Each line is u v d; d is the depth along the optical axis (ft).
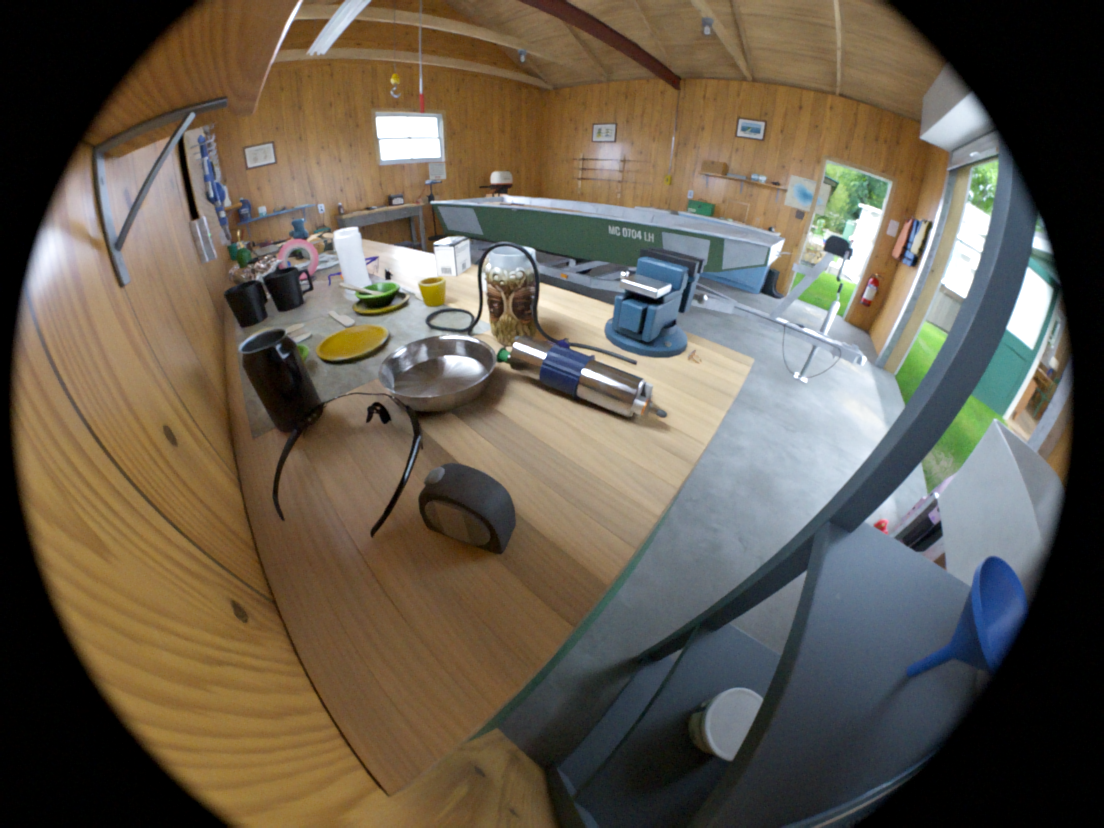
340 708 0.452
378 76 9.726
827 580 0.729
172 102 0.273
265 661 0.393
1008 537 0.789
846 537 0.835
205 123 0.487
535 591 0.713
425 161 13.684
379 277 2.745
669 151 13.353
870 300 9.951
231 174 7.899
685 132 12.326
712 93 10.451
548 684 2.525
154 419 0.462
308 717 0.370
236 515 0.713
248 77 0.360
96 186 0.236
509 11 9.421
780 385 6.806
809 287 15.338
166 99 0.246
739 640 1.547
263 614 0.517
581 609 0.678
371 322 1.915
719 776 0.931
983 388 6.522
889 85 4.808
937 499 1.961
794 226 11.317
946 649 0.329
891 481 0.694
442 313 2.017
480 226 10.123
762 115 9.672
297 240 2.604
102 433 0.254
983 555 0.998
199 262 1.682
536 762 1.929
